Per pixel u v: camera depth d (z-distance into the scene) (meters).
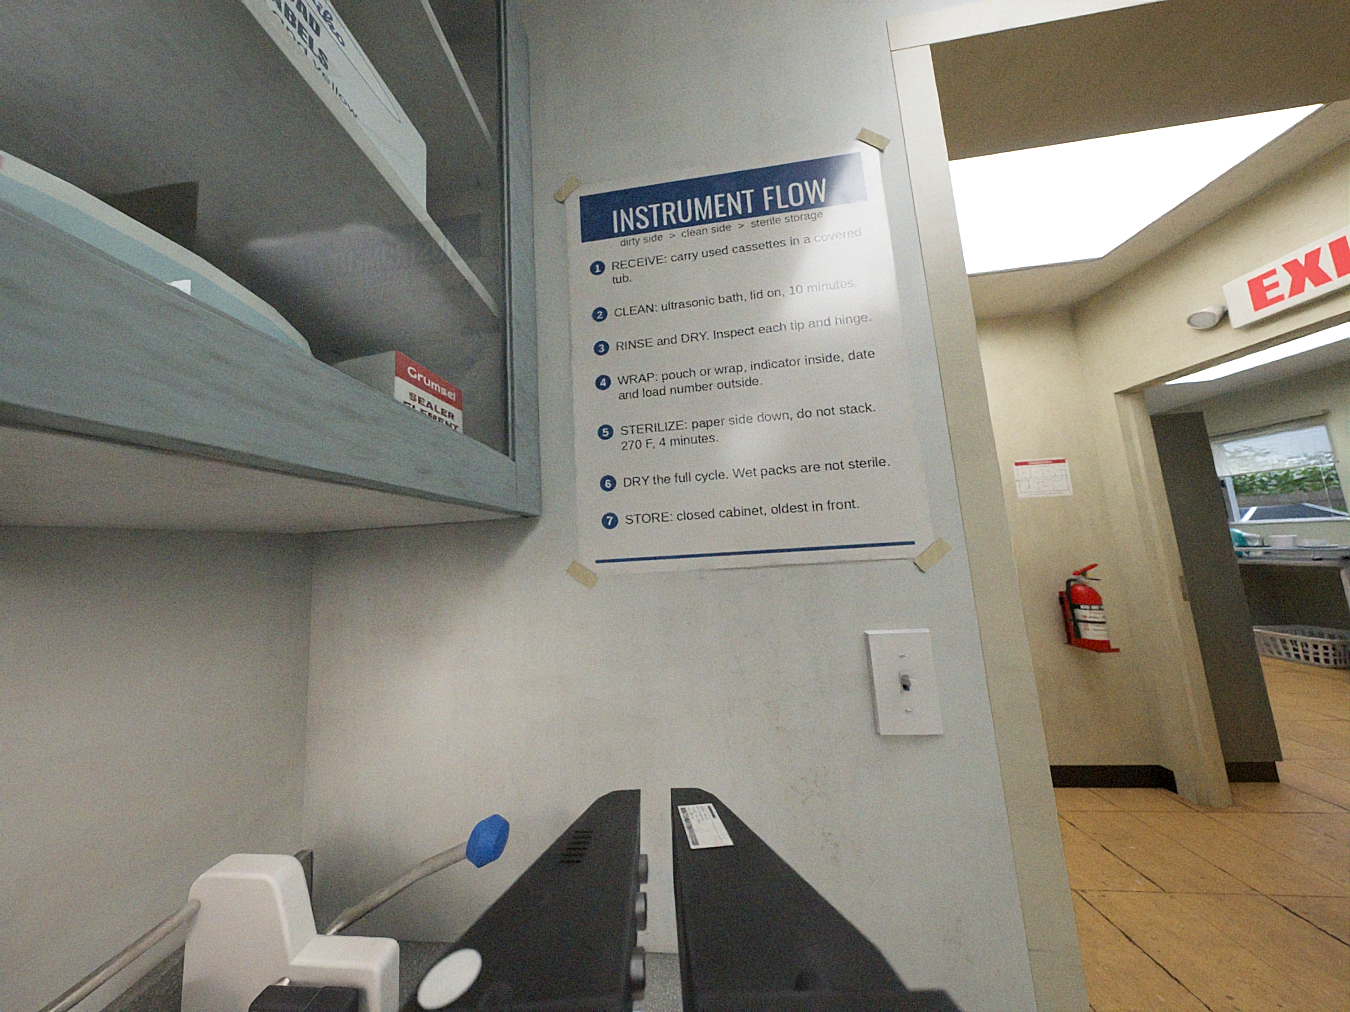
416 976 0.304
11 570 0.211
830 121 0.372
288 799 0.345
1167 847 1.122
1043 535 1.505
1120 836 1.171
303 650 0.368
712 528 0.342
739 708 0.325
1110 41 0.376
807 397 0.345
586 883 0.062
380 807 0.350
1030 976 0.283
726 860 0.068
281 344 0.130
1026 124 0.449
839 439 0.338
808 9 0.388
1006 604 0.310
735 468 0.346
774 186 0.371
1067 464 1.521
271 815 0.331
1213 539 1.455
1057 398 1.552
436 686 0.356
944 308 0.341
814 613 0.326
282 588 0.353
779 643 0.327
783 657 0.325
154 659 0.265
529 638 0.351
